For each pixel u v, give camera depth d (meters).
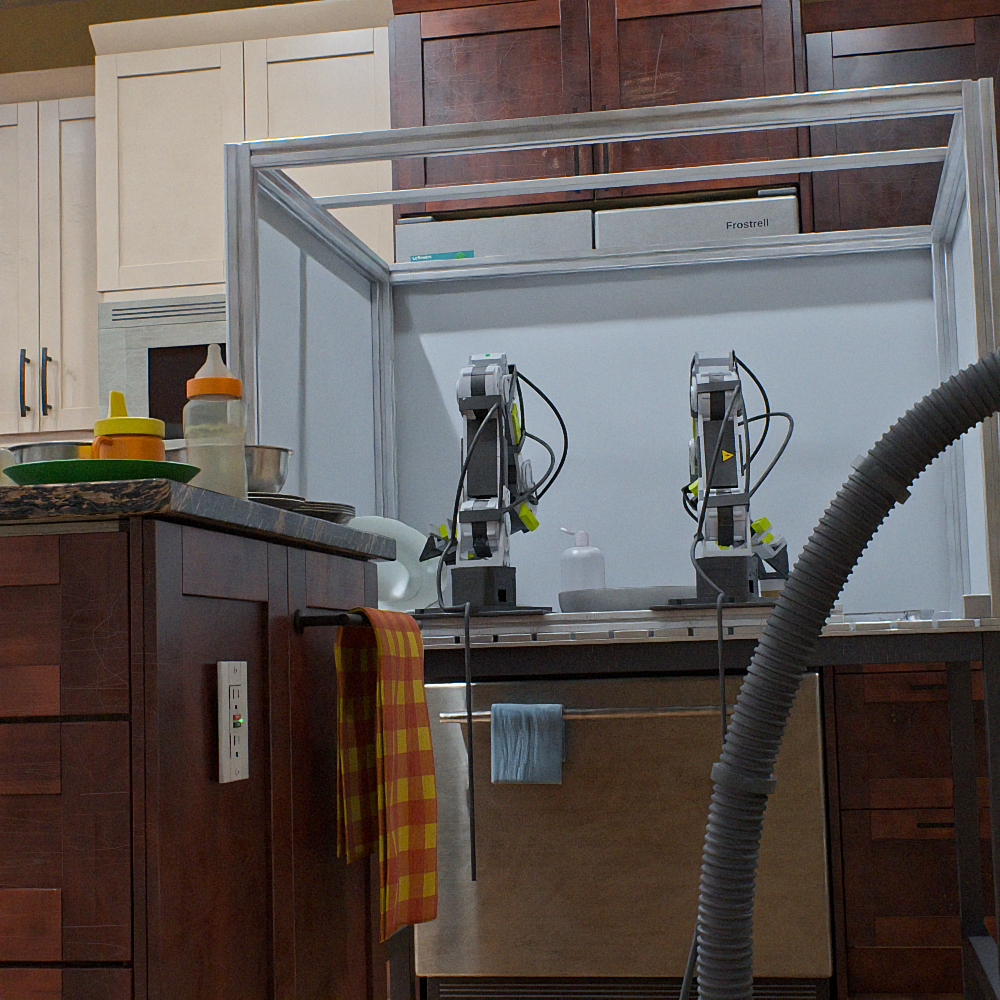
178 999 1.551
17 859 1.555
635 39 4.062
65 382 4.689
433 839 2.084
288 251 3.256
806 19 4.366
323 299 3.471
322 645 2.045
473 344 3.829
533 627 2.789
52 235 4.724
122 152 4.411
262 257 3.102
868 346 3.677
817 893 3.764
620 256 3.756
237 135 4.346
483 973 3.886
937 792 3.892
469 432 2.957
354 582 2.159
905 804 3.903
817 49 4.369
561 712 3.826
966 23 4.305
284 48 4.342
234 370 2.903
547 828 3.886
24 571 1.569
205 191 4.359
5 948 1.542
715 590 2.710
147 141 4.400
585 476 3.760
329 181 4.299
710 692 3.844
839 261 3.703
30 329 4.712
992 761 2.645
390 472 3.796
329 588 2.056
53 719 1.818
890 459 0.980
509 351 3.814
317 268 3.440
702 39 4.032
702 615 2.744
